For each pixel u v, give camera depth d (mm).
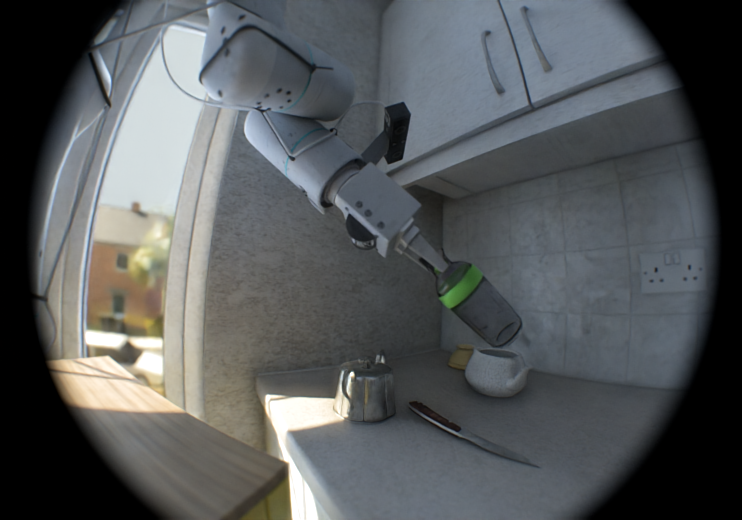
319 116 356
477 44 460
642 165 407
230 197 510
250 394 484
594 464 190
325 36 692
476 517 158
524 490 182
